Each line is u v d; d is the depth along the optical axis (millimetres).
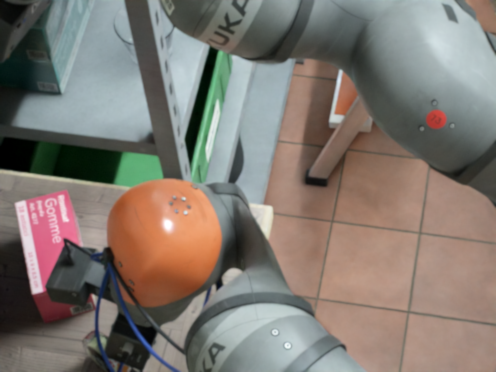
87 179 2274
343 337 2704
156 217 1322
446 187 2894
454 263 2785
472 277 2763
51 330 1741
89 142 1884
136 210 1328
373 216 2864
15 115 1899
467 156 1173
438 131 1152
